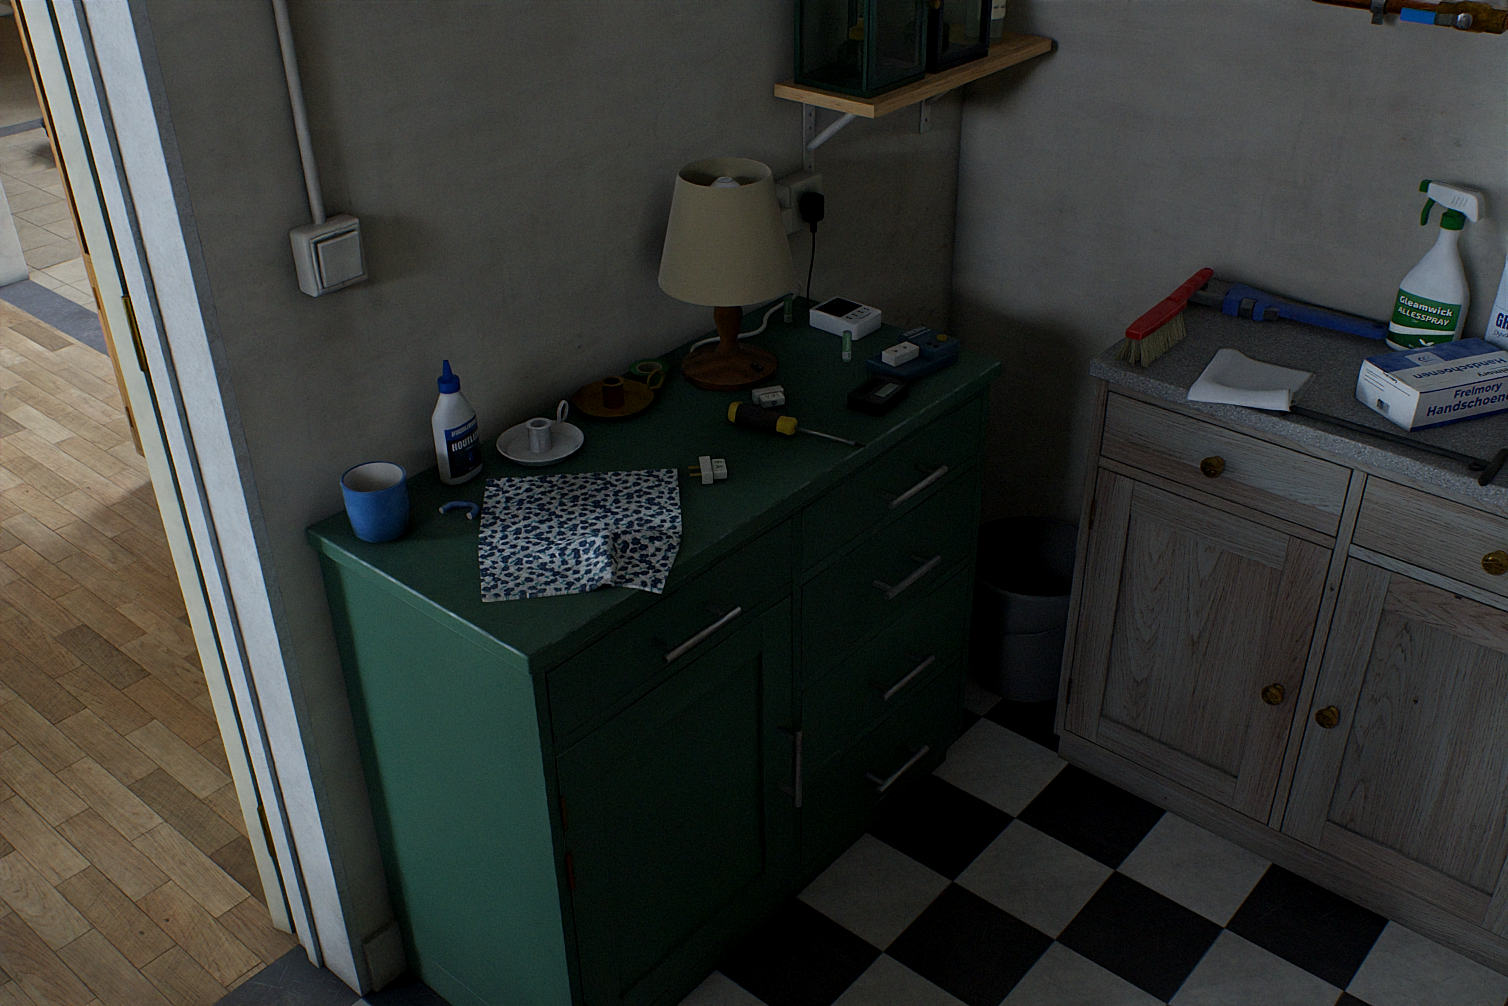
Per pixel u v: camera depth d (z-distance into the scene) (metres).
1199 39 2.390
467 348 1.992
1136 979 2.297
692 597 1.866
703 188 2.039
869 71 2.193
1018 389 2.936
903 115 2.604
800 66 2.277
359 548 1.834
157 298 1.719
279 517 1.845
